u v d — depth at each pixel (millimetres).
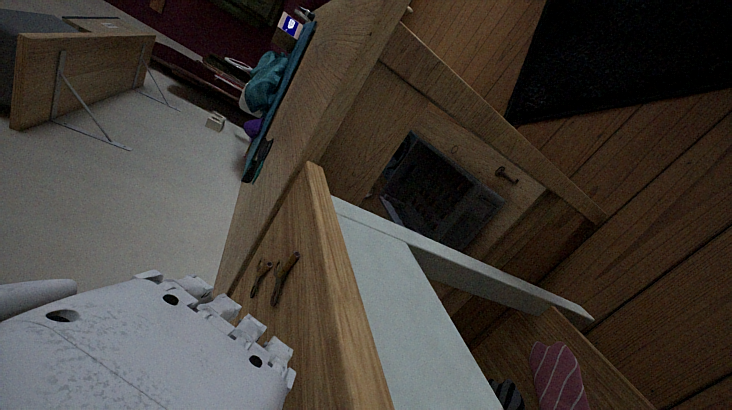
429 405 173
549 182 594
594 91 836
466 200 685
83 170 726
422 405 169
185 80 1728
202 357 89
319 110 385
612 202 712
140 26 2143
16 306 108
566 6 1030
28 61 648
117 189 738
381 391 131
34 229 544
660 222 625
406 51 385
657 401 539
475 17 1529
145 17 2253
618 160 734
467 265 439
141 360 73
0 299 104
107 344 71
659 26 757
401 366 186
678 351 540
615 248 674
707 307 530
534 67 1054
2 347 57
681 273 572
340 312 159
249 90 1039
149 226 700
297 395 161
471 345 884
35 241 528
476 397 203
